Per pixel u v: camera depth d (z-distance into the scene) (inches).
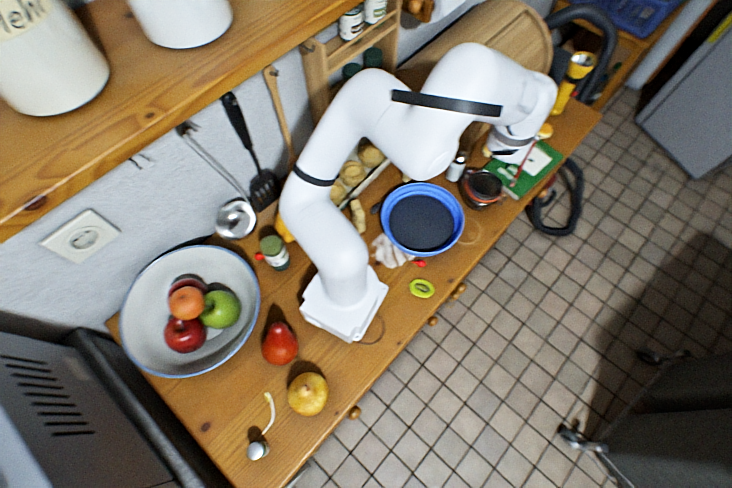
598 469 55.40
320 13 16.36
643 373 61.26
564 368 61.42
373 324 30.23
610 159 79.76
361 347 29.45
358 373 28.62
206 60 14.98
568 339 63.45
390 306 30.88
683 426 40.88
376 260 32.61
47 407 19.34
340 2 16.78
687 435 39.08
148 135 13.77
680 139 76.56
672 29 76.18
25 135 13.25
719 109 68.40
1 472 15.66
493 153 27.25
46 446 17.13
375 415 58.06
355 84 18.68
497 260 69.43
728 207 75.03
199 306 26.49
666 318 65.22
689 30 74.53
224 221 31.66
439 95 16.07
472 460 55.65
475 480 54.58
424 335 63.39
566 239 71.49
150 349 27.39
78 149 13.02
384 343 29.60
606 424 58.00
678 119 75.41
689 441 38.13
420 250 32.93
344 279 21.91
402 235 33.49
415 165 17.51
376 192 35.58
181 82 14.45
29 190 12.29
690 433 38.98
